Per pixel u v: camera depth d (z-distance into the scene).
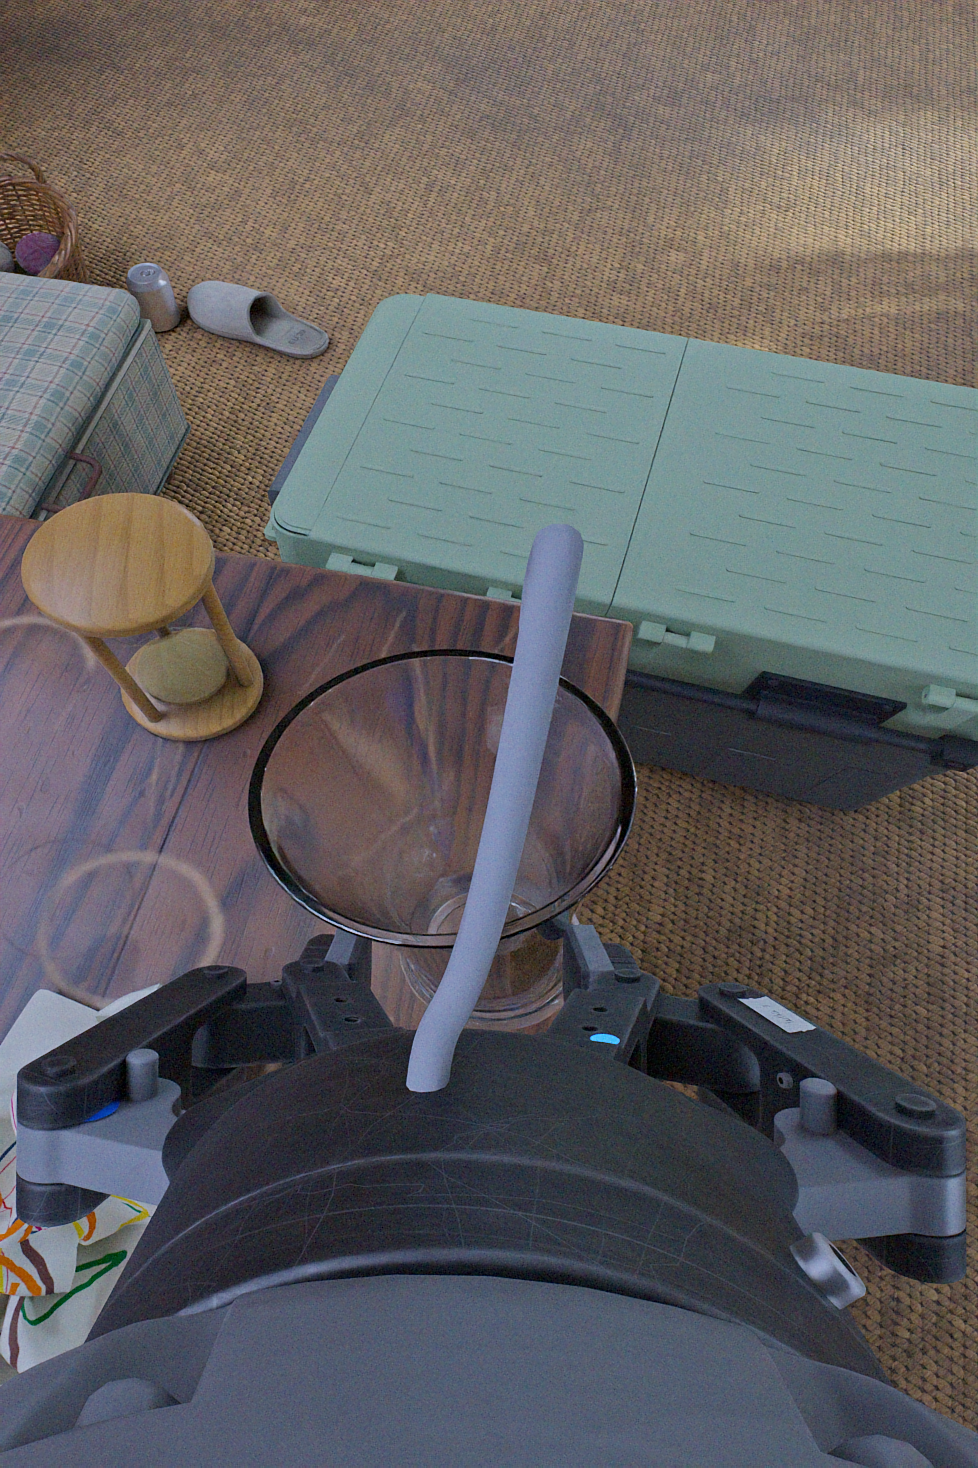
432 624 0.412
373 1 2.114
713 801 1.207
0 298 1.111
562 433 0.899
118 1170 0.139
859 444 0.883
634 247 1.700
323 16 2.091
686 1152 0.093
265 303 1.602
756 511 0.850
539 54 1.996
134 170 1.850
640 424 0.901
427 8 2.093
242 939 0.350
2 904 0.359
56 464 1.049
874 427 0.892
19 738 0.392
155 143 1.889
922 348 1.565
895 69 1.935
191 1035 0.173
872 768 1.005
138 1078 0.152
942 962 1.105
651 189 1.776
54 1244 0.280
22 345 1.069
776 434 0.891
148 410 1.250
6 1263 0.272
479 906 0.097
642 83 1.936
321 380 1.568
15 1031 0.333
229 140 1.886
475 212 1.758
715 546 0.833
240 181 1.823
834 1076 0.148
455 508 0.861
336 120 1.906
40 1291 0.274
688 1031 0.181
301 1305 0.053
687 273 1.665
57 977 0.346
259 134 1.892
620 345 0.949
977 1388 0.916
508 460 0.885
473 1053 0.104
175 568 0.285
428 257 1.703
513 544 0.841
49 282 1.129
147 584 0.282
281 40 2.050
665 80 1.939
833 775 1.054
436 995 0.100
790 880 1.156
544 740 0.091
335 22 2.078
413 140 1.868
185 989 0.185
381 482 0.878
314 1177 0.084
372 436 0.904
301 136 1.885
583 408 0.912
